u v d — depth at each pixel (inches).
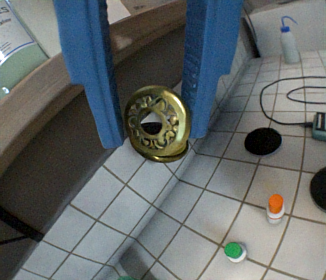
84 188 10.34
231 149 15.49
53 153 9.18
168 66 14.95
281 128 13.28
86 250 10.36
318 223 6.04
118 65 11.63
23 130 2.51
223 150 16.05
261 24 24.15
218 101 20.66
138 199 13.45
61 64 2.81
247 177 12.18
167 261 10.35
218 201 12.20
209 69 2.40
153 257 11.18
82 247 10.15
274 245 7.14
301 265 5.00
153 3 5.57
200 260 9.20
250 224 9.25
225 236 9.66
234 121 18.27
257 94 19.28
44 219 8.69
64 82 2.91
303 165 9.49
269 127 14.35
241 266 7.38
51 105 3.06
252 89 20.77
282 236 7.22
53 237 8.71
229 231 9.78
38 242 7.96
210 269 8.31
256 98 18.82
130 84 12.51
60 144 9.46
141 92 3.35
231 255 6.29
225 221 10.55
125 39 3.69
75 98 9.85
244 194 11.26
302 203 7.76
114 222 12.01
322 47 17.94
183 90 3.38
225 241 9.37
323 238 5.15
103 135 2.98
